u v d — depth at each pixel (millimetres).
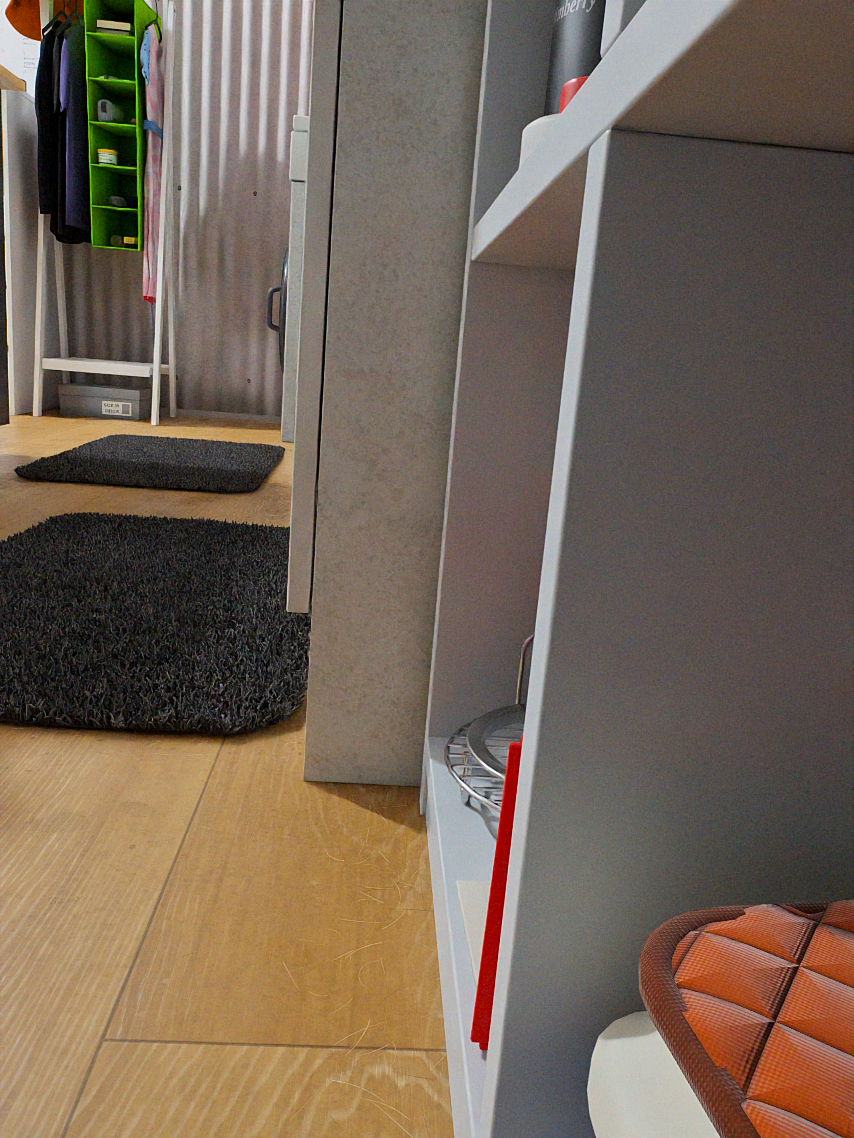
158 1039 457
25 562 1273
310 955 529
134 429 3172
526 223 415
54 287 3609
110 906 559
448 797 591
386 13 608
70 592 1164
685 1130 227
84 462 2239
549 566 273
